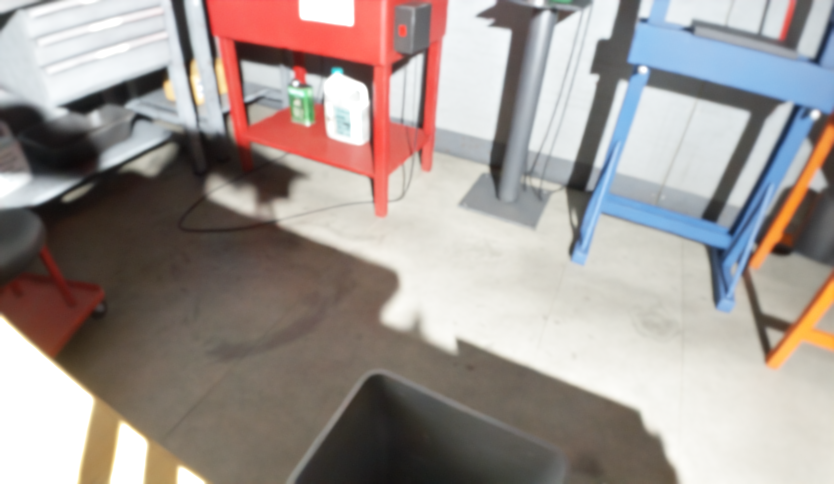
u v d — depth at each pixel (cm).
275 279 147.5
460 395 115.9
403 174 208.3
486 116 205.5
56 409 14.7
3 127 142.3
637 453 103.7
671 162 178.3
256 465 97.9
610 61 169.0
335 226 172.8
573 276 155.9
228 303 137.7
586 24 156.5
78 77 133.9
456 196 194.8
